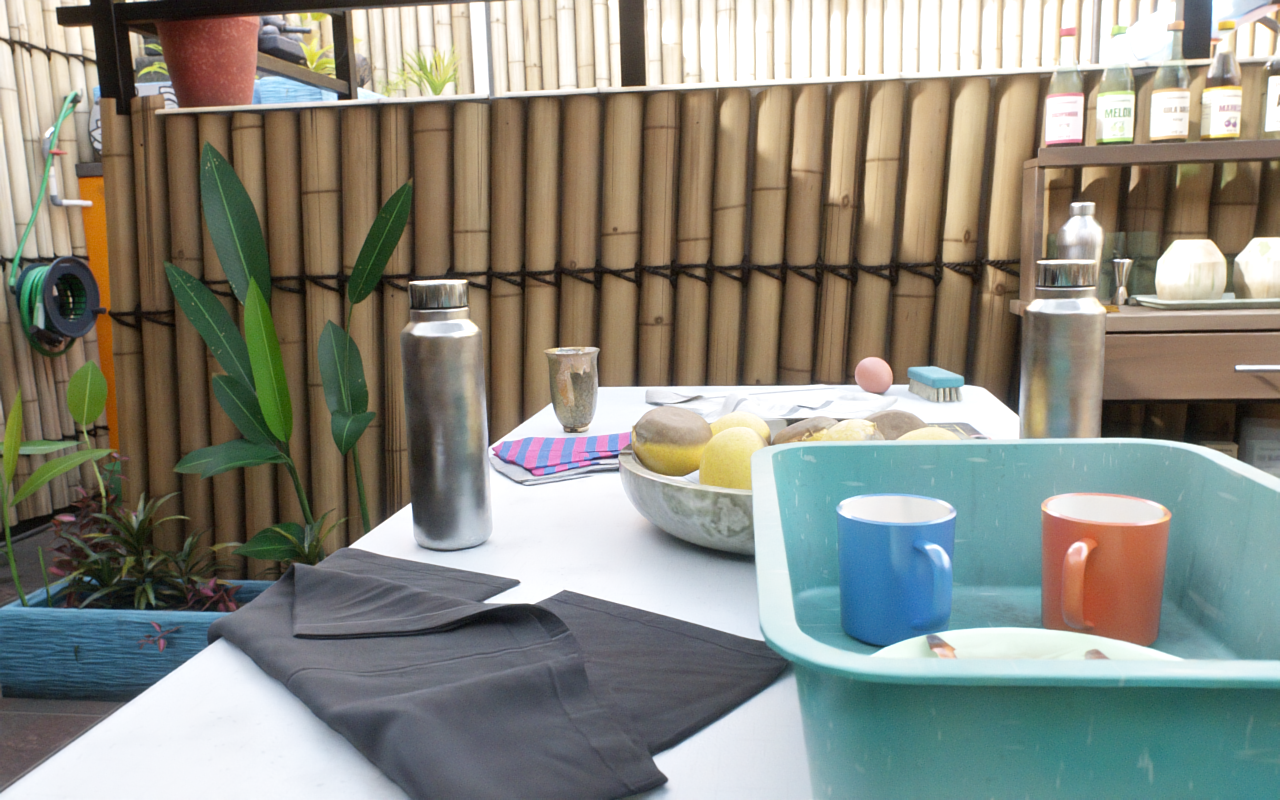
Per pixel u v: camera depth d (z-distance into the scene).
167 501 2.700
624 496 1.097
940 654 0.574
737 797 0.506
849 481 0.772
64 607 2.431
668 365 2.473
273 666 0.650
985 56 5.167
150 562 2.520
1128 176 2.261
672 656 0.668
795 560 0.764
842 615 0.694
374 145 2.477
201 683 0.656
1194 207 2.234
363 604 0.753
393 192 2.472
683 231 2.400
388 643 0.694
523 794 0.495
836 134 2.317
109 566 2.393
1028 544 0.763
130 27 2.579
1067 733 0.386
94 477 4.092
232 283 2.331
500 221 2.447
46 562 3.412
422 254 2.489
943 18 5.169
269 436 2.366
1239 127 2.198
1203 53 2.184
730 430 0.885
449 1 2.395
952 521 0.664
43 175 3.788
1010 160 2.271
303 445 2.637
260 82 3.934
